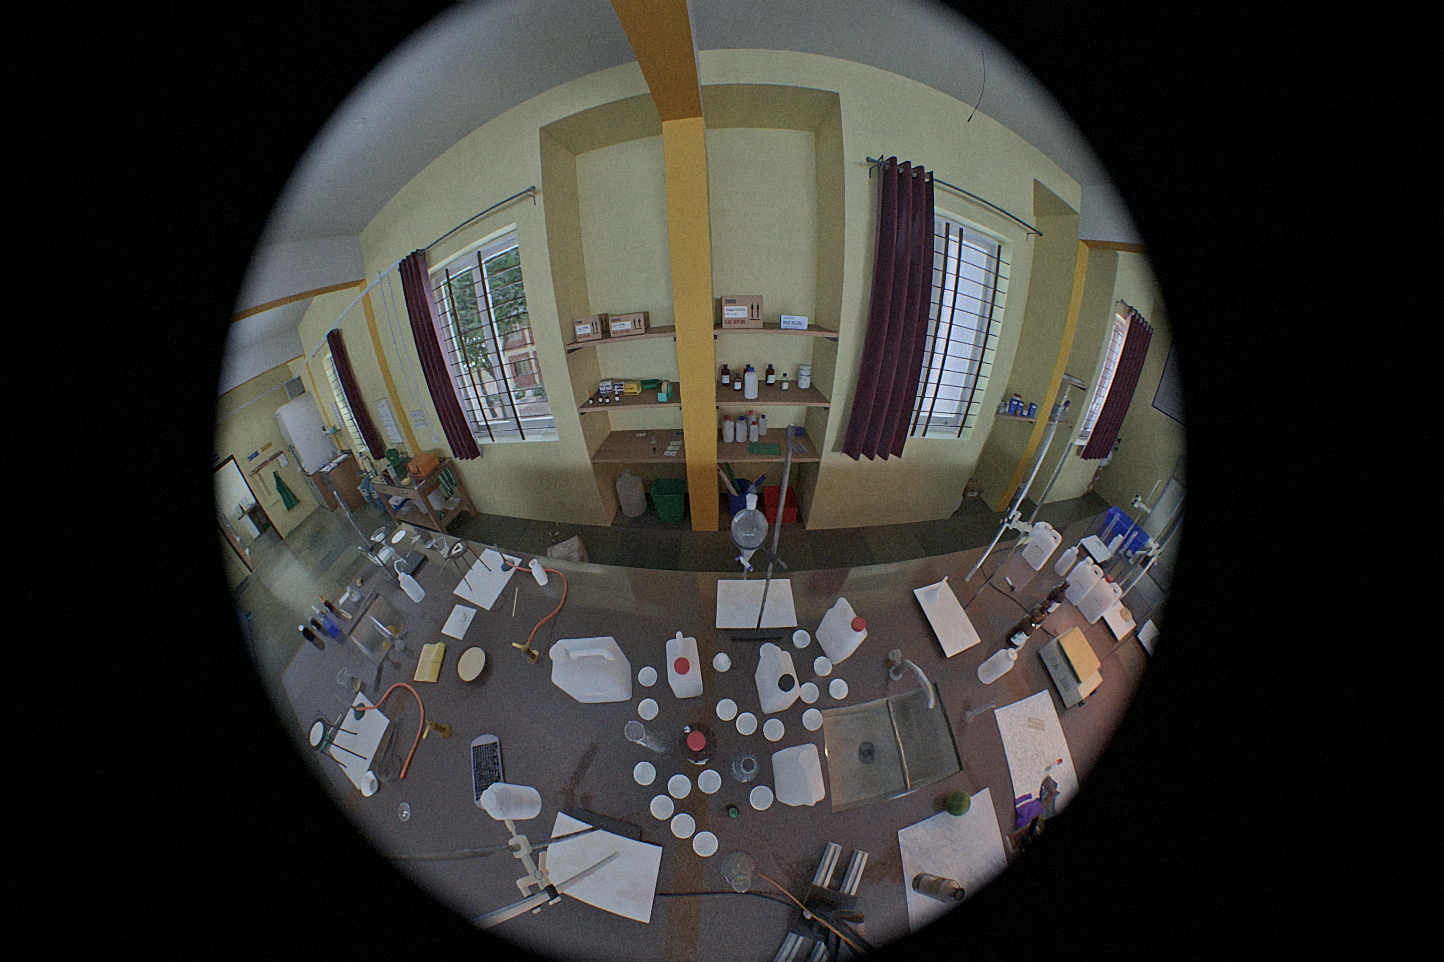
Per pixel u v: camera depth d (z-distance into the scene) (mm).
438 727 439
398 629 874
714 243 1799
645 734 596
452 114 629
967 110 557
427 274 1369
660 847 320
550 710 625
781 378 2306
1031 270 1280
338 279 1016
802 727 582
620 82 832
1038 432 1624
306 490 2424
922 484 2087
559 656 568
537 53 501
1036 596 642
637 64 763
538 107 870
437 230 1241
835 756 600
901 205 1023
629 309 2105
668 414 2571
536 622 894
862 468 2061
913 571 966
